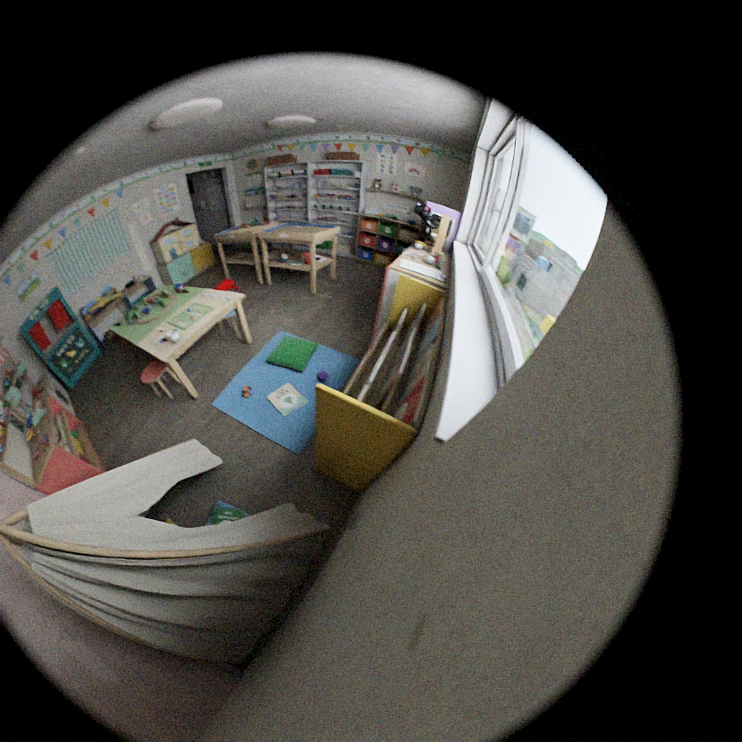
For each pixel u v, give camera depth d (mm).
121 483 546
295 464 1309
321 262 2125
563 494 61
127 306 2257
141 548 370
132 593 344
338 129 962
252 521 847
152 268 2341
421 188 1518
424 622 115
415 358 937
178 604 468
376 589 254
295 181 2108
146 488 631
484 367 412
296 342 1692
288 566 878
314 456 1333
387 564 281
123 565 317
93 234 1028
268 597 812
